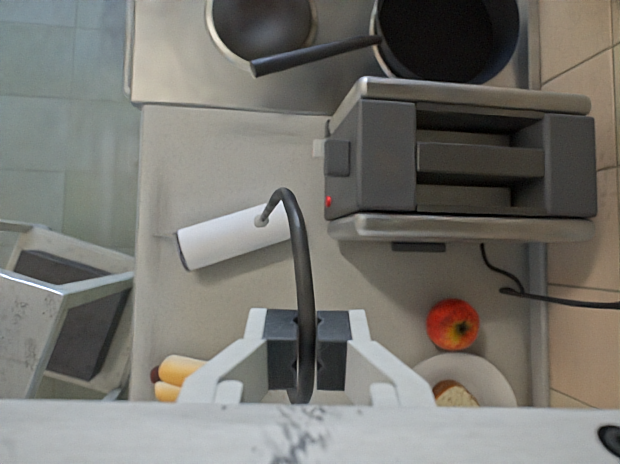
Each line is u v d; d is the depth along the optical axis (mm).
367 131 431
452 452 71
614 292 514
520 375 643
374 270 619
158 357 565
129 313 1265
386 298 619
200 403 83
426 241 581
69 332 1144
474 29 651
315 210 611
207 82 600
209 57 602
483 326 639
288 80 618
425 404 91
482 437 74
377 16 582
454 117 468
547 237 460
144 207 575
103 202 1419
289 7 614
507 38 631
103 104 1440
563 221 461
